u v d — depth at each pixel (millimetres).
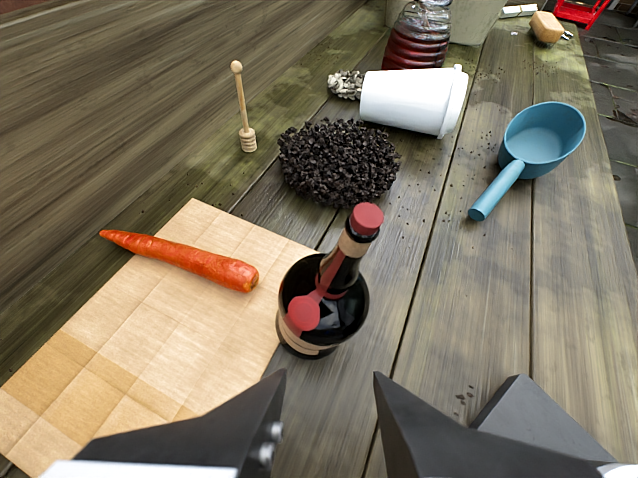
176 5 278
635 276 297
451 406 218
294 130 356
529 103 494
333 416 210
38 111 211
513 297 275
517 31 695
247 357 226
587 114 483
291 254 284
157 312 243
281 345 237
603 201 361
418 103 363
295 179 310
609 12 3674
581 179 383
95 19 222
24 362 219
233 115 424
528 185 370
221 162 363
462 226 324
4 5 217
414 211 333
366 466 198
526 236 320
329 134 362
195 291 256
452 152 404
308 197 315
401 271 285
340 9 626
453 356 240
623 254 313
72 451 187
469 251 304
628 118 2149
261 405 83
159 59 283
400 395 91
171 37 286
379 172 331
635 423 218
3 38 181
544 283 286
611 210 352
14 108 198
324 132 364
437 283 279
